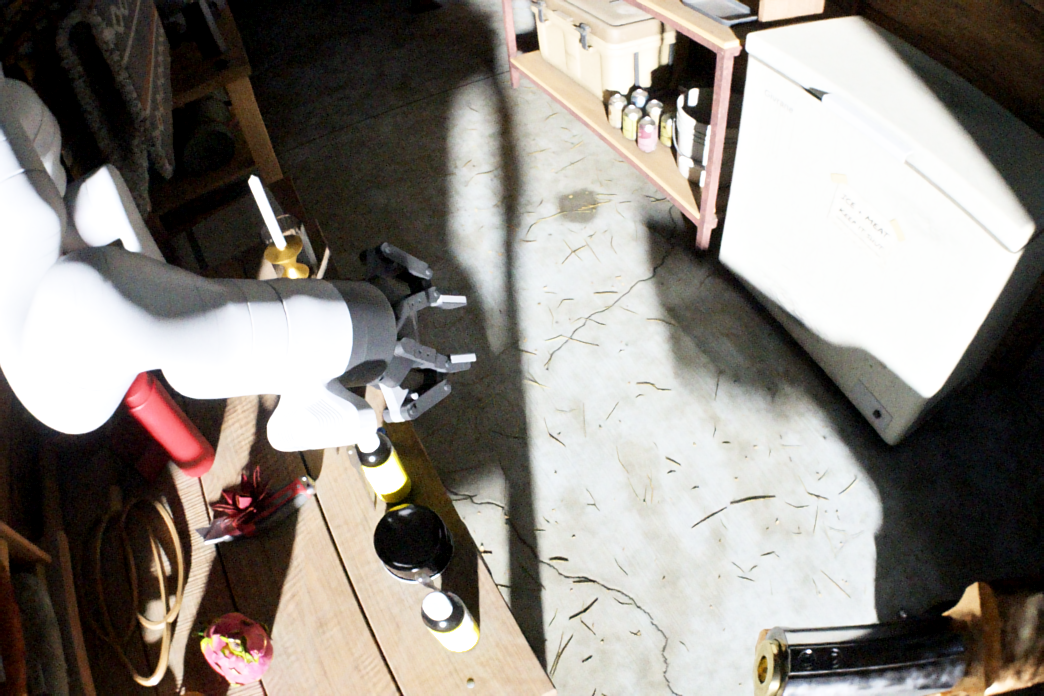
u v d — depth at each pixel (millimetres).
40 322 231
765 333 1883
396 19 3557
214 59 1702
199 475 747
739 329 1900
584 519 1583
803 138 1406
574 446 1712
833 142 1318
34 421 809
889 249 1298
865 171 1265
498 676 587
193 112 1911
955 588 1322
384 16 3615
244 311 335
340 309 397
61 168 524
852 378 1616
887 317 1396
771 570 1445
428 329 1999
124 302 254
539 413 1784
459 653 605
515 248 2184
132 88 744
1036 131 1202
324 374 394
